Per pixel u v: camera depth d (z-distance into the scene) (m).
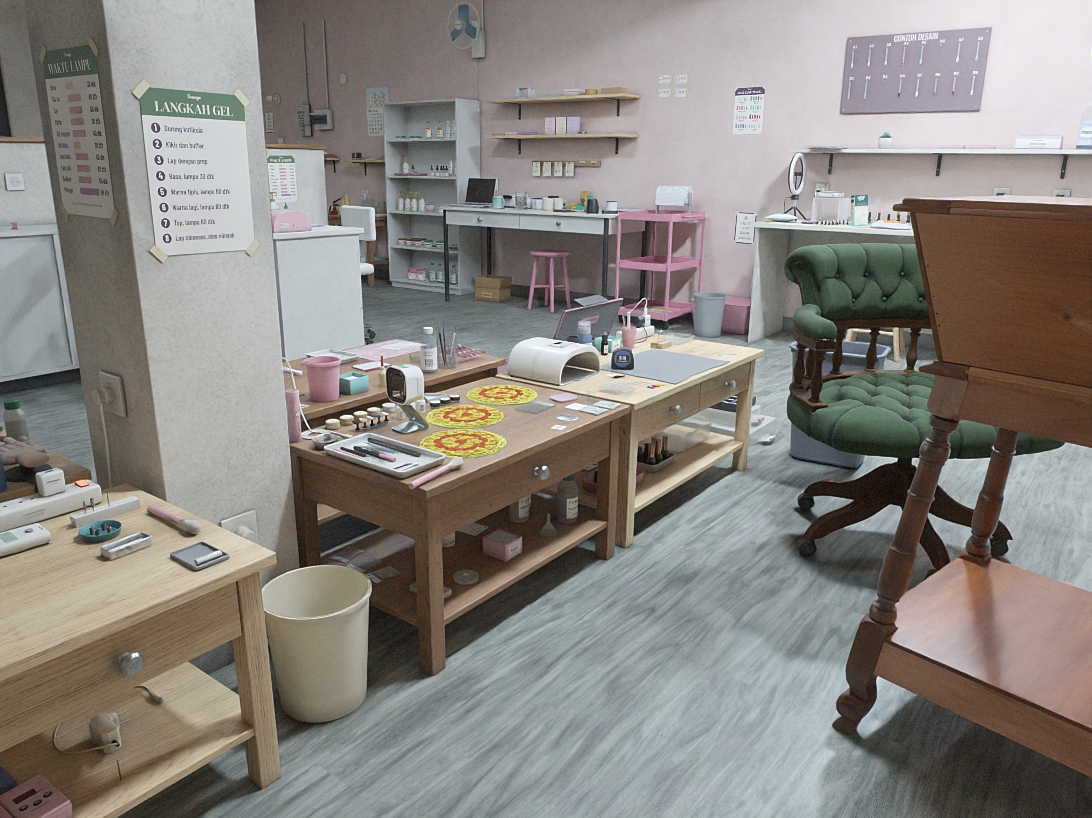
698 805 1.424
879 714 1.667
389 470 1.683
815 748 1.567
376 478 1.708
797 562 2.315
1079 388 1.253
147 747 1.359
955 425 1.420
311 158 5.516
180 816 1.384
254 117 1.621
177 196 1.524
